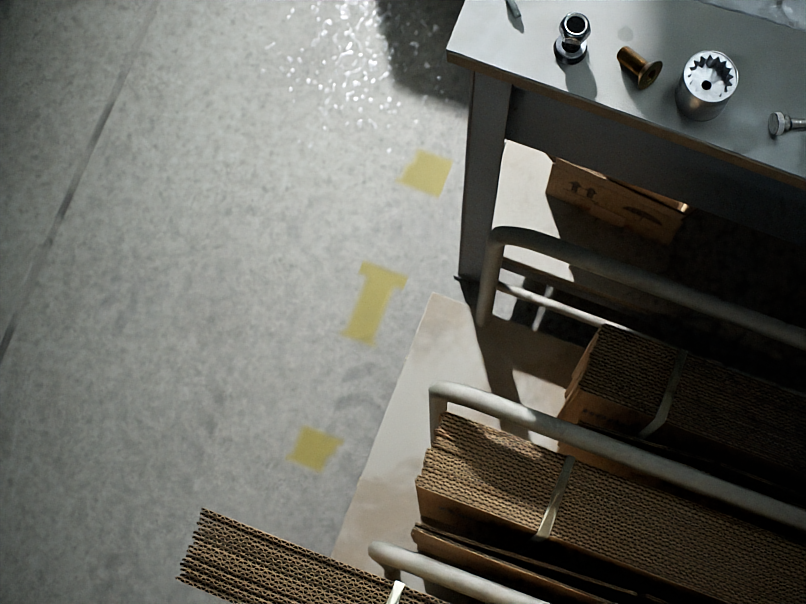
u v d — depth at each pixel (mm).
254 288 2094
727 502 1458
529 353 1996
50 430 2056
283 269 2099
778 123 1211
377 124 2142
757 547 1481
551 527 1487
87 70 2171
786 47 1246
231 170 2132
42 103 2162
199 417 2056
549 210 1933
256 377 2066
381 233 2107
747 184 1431
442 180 2121
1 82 2171
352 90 2154
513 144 1953
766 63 1243
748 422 1650
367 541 1946
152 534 2022
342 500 2026
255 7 2186
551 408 1979
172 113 2153
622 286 1909
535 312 2077
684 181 1492
